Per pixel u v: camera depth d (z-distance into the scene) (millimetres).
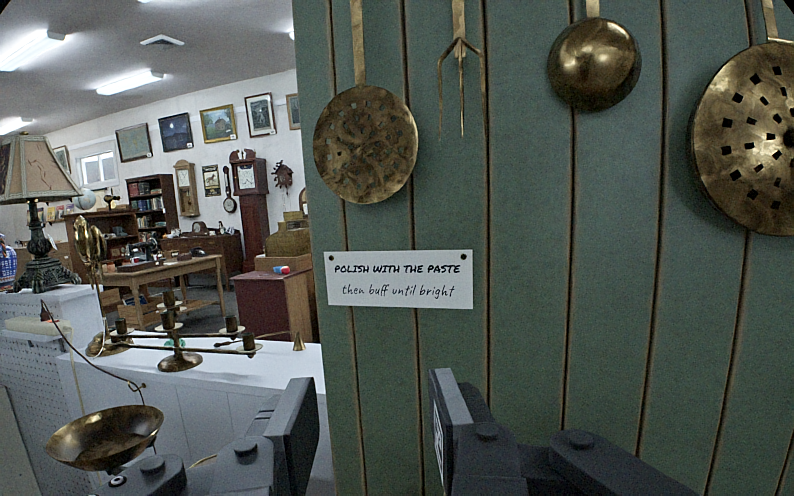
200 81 6151
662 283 422
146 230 7652
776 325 393
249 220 6612
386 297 521
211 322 4861
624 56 345
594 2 365
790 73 299
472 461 81
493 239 467
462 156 456
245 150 6289
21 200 1153
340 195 479
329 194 513
